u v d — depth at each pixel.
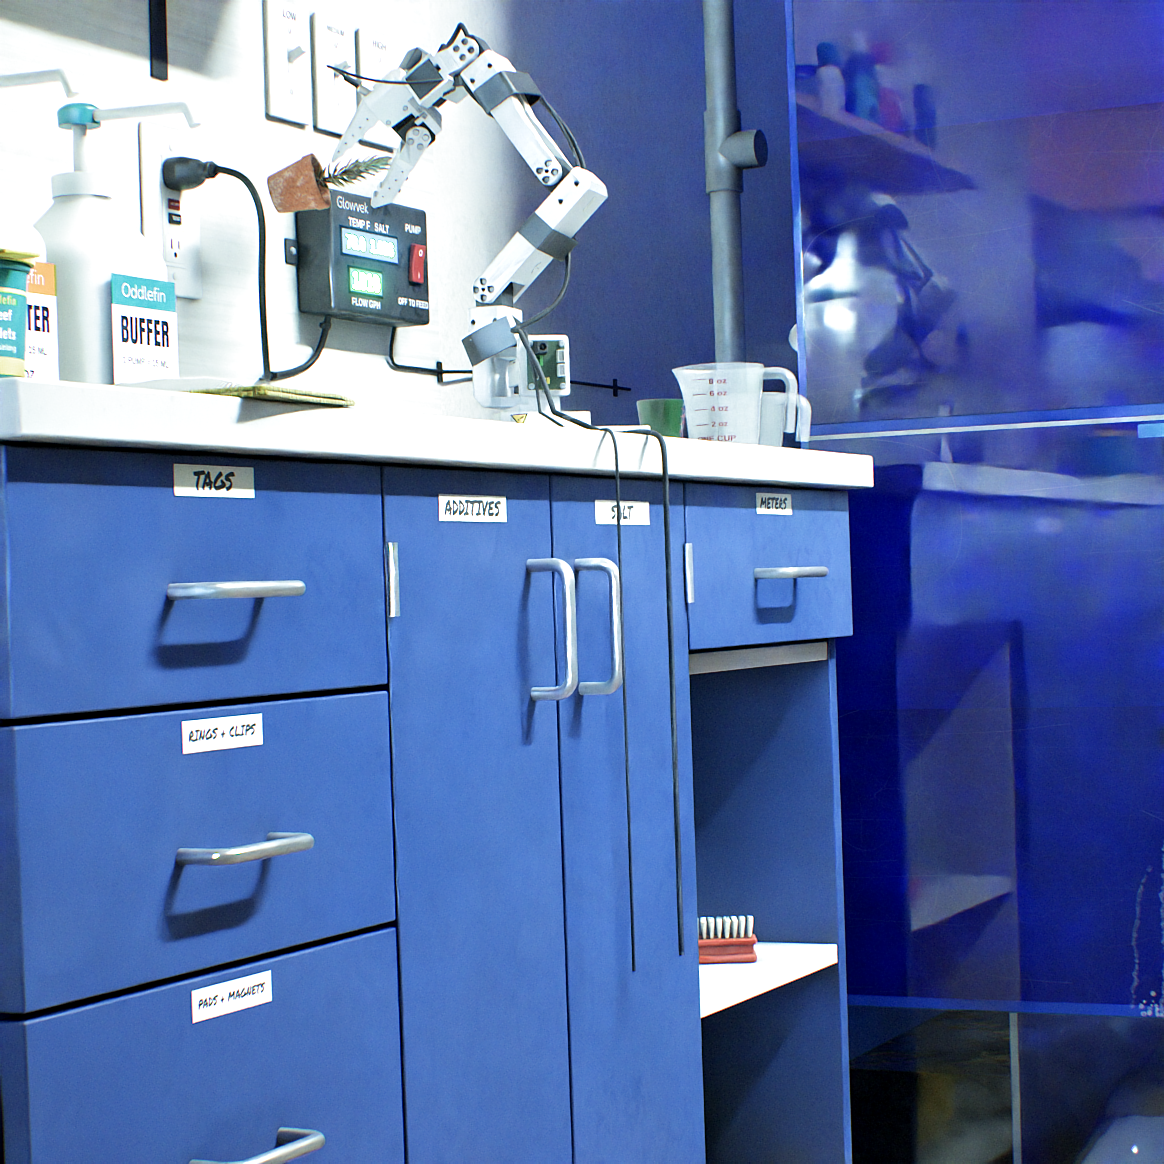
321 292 2.487
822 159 2.650
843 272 2.642
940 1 2.592
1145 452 2.505
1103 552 2.524
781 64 3.713
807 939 2.551
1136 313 2.507
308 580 1.651
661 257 3.312
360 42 2.610
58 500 1.423
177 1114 1.503
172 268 2.306
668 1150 2.115
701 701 2.600
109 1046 1.447
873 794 2.633
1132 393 2.510
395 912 1.741
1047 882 2.553
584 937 1.989
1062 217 2.539
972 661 2.585
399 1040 1.734
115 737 1.463
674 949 2.138
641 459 2.059
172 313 2.059
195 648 1.536
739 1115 2.586
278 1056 1.601
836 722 2.549
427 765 1.780
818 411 2.656
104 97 2.230
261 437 1.568
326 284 2.484
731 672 2.585
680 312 3.360
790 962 2.427
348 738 1.689
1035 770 2.557
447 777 1.805
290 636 1.630
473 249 2.858
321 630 1.663
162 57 2.305
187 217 2.329
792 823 2.557
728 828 2.588
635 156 3.251
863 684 2.637
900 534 2.617
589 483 2.023
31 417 1.369
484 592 1.863
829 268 2.648
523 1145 1.888
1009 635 2.568
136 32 2.275
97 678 1.449
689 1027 2.160
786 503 2.394
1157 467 2.499
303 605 1.645
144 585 1.492
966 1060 2.685
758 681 2.572
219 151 2.387
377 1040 1.708
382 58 2.646
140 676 1.486
